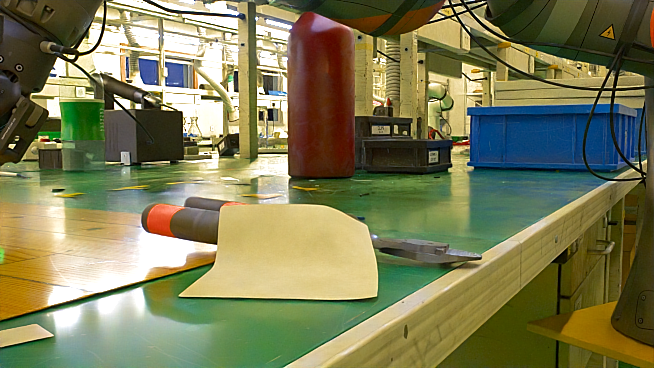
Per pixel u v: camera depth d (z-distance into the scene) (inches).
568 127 44.83
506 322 39.65
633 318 31.69
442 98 153.33
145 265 13.10
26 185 34.73
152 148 56.42
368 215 21.40
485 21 97.09
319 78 37.52
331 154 38.01
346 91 38.26
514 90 79.83
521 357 39.34
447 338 11.45
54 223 19.27
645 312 31.07
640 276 32.08
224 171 46.19
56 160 50.33
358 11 30.77
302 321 9.40
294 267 12.64
